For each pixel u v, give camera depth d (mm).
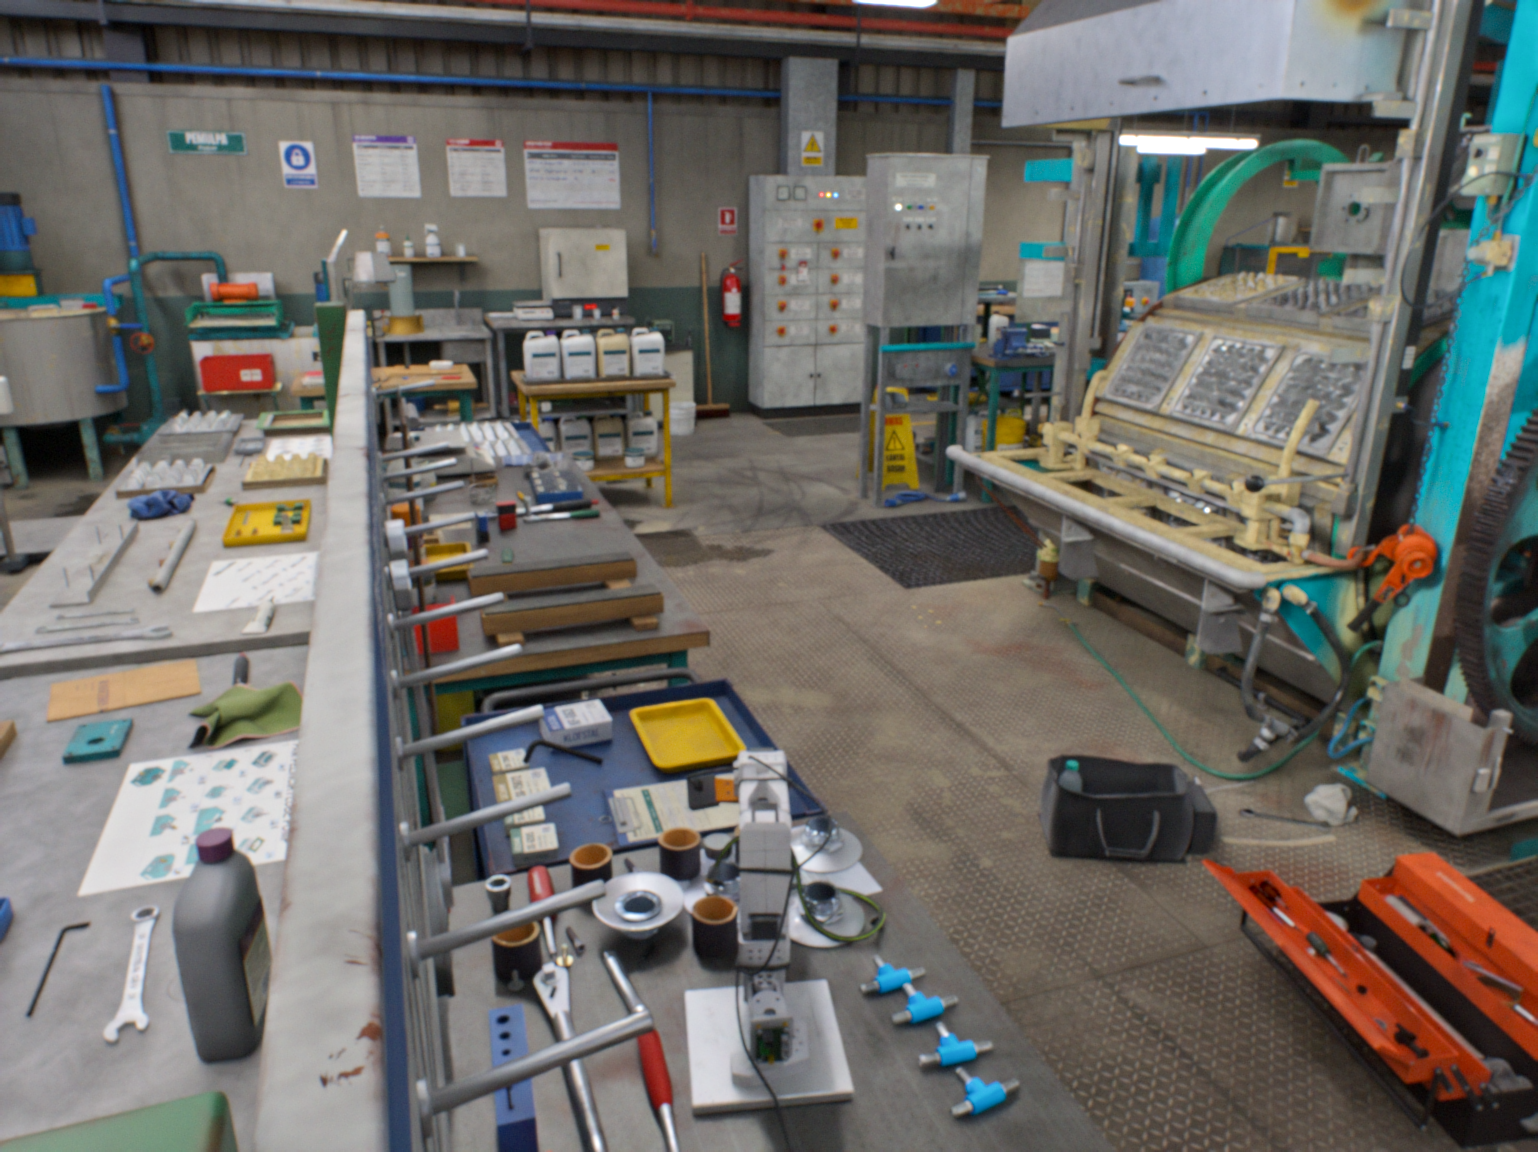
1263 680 4078
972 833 3078
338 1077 151
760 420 8764
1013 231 9441
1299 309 3769
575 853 1404
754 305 8679
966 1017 1196
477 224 7913
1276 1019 2387
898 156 5702
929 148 8940
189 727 1828
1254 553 3719
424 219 7780
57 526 5551
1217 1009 2415
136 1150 127
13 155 6841
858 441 8038
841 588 5005
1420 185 2901
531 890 1370
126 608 2348
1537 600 3235
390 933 206
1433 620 3112
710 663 4180
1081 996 2451
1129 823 2905
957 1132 1049
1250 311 3968
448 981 1097
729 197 8491
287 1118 144
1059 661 4234
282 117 7283
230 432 3875
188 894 1087
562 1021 1156
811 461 7412
